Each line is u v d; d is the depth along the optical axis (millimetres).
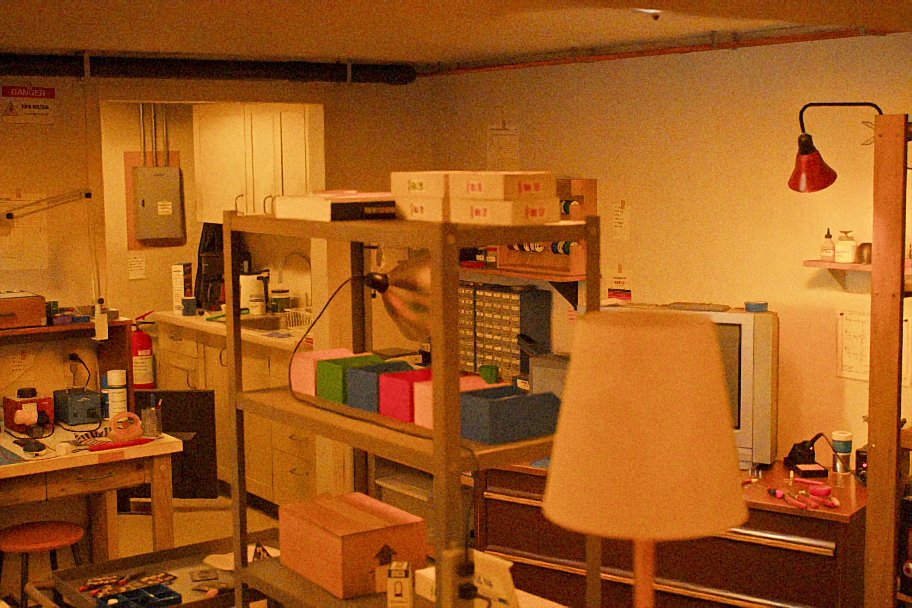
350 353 2959
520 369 5215
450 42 4619
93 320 4739
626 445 1405
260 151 6758
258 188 6806
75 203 4964
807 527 3594
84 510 5083
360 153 5677
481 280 5670
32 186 4864
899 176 3359
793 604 3638
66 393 4835
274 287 7409
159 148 7787
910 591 3437
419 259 3016
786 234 4308
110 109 7594
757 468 4021
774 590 3668
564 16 3779
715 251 4565
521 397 2338
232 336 2807
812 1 1478
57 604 3125
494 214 2328
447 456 2200
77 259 4986
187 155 7894
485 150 5579
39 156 4870
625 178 4901
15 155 4818
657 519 1394
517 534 4157
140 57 5065
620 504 1402
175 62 4949
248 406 2775
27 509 4952
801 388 4305
